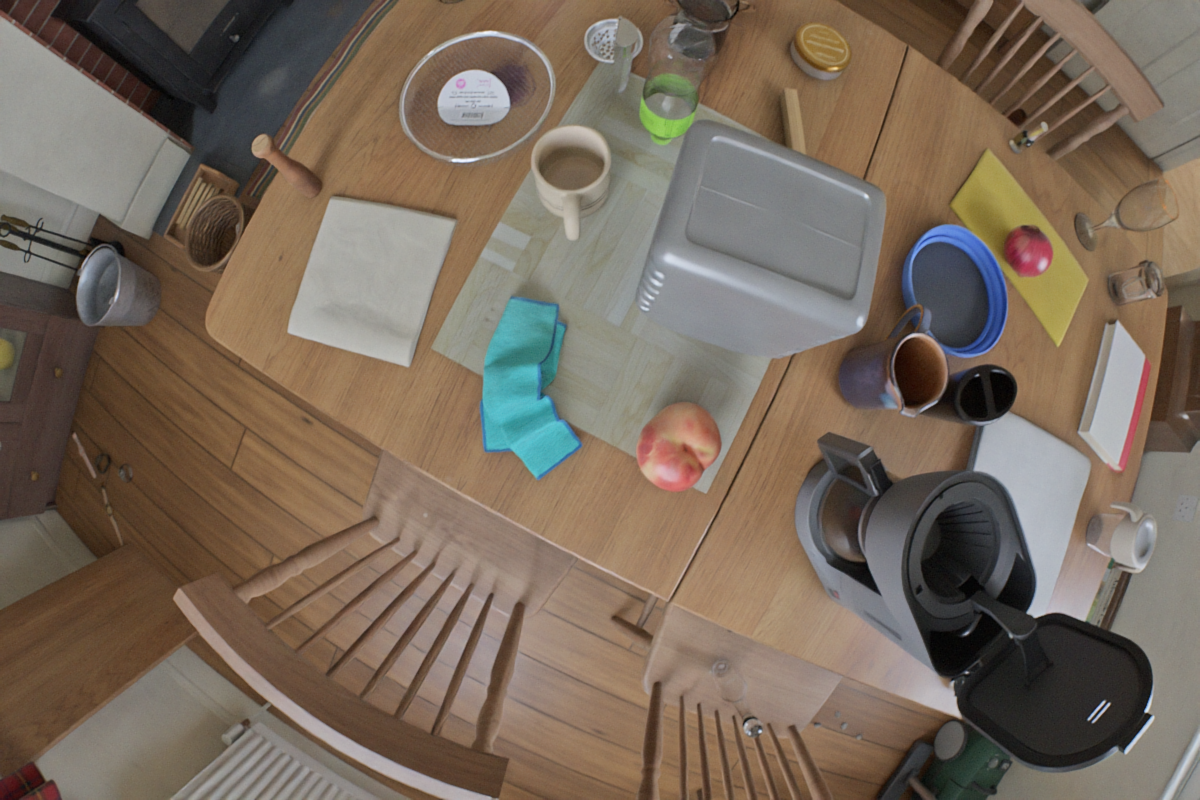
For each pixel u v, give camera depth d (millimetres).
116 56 1004
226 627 482
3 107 613
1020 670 331
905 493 410
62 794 558
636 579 610
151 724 969
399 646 665
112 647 982
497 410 597
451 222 619
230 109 1393
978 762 1123
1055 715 262
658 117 534
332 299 616
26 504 1167
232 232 1382
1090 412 605
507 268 619
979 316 619
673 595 613
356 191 626
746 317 386
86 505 1355
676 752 1337
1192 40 765
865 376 542
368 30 1407
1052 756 233
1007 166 631
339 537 787
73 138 899
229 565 1353
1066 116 708
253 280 622
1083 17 509
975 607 373
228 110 1393
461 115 627
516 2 637
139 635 1085
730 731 1340
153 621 1162
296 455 1366
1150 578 996
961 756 1188
